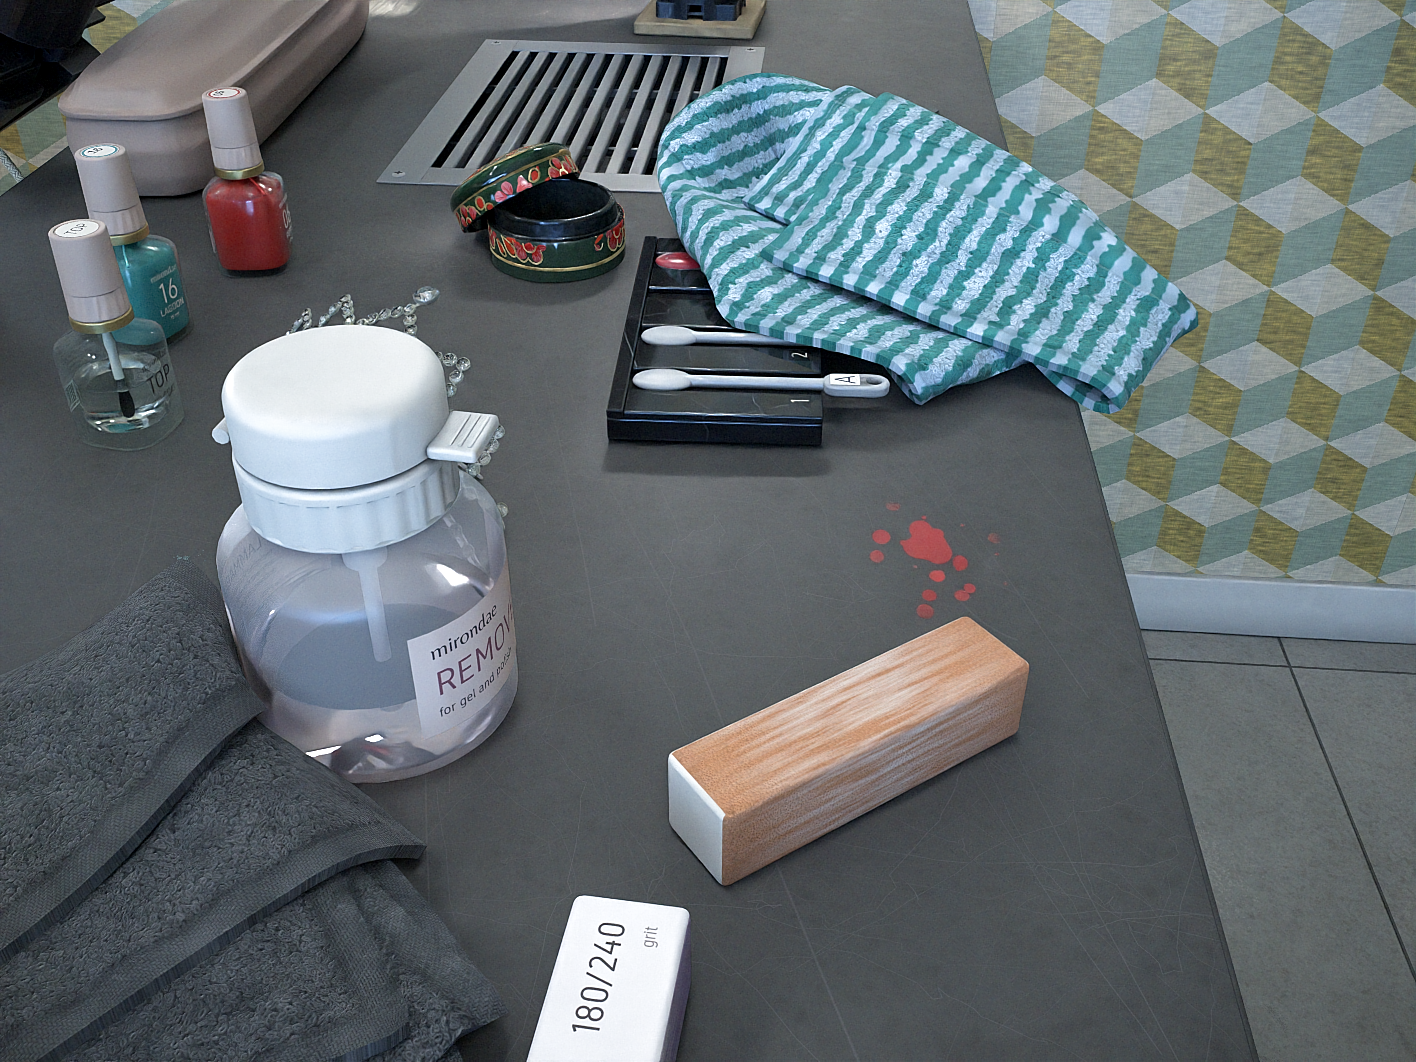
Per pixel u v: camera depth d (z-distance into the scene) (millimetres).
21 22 647
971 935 305
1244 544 1514
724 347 506
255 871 286
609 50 861
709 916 309
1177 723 1456
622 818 333
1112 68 1230
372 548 311
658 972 267
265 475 301
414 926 289
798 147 592
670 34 889
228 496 448
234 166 562
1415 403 1396
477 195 584
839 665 380
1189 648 1557
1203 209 1298
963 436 481
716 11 888
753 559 421
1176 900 313
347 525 306
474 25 911
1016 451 473
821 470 462
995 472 462
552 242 572
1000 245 530
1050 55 1228
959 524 436
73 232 438
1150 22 1204
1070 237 532
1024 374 518
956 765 348
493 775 345
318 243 616
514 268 584
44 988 262
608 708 365
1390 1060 1127
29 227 630
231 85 663
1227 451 1447
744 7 919
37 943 271
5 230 627
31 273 589
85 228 440
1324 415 1413
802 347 512
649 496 449
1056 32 1216
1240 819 1344
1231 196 1288
